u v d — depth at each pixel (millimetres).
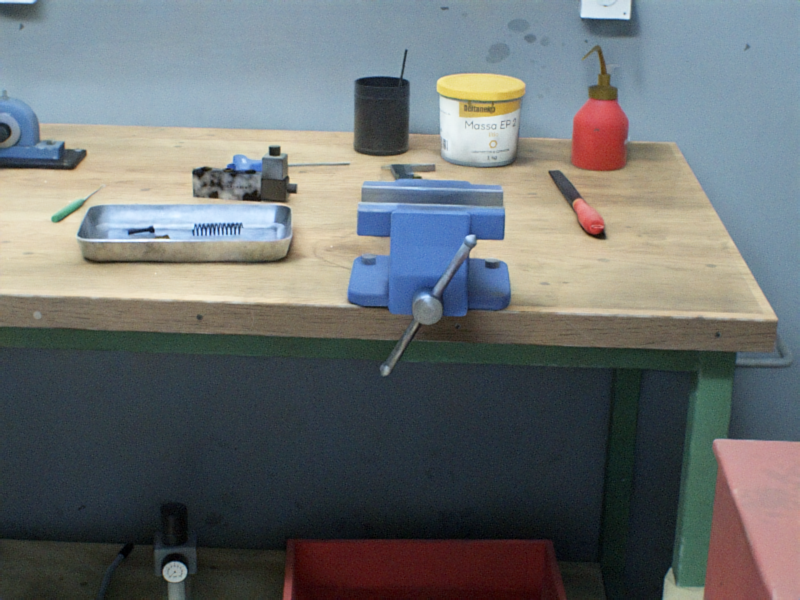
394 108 2060
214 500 2489
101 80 2245
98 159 2036
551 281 1594
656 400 2394
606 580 2370
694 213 1851
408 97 2078
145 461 2468
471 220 1400
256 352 1577
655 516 2467
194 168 2002
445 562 2207
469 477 2455
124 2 2203
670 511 2463
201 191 1864
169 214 1734
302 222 1778
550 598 2138
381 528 2495
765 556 1057
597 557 2498
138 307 1521
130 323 1528
